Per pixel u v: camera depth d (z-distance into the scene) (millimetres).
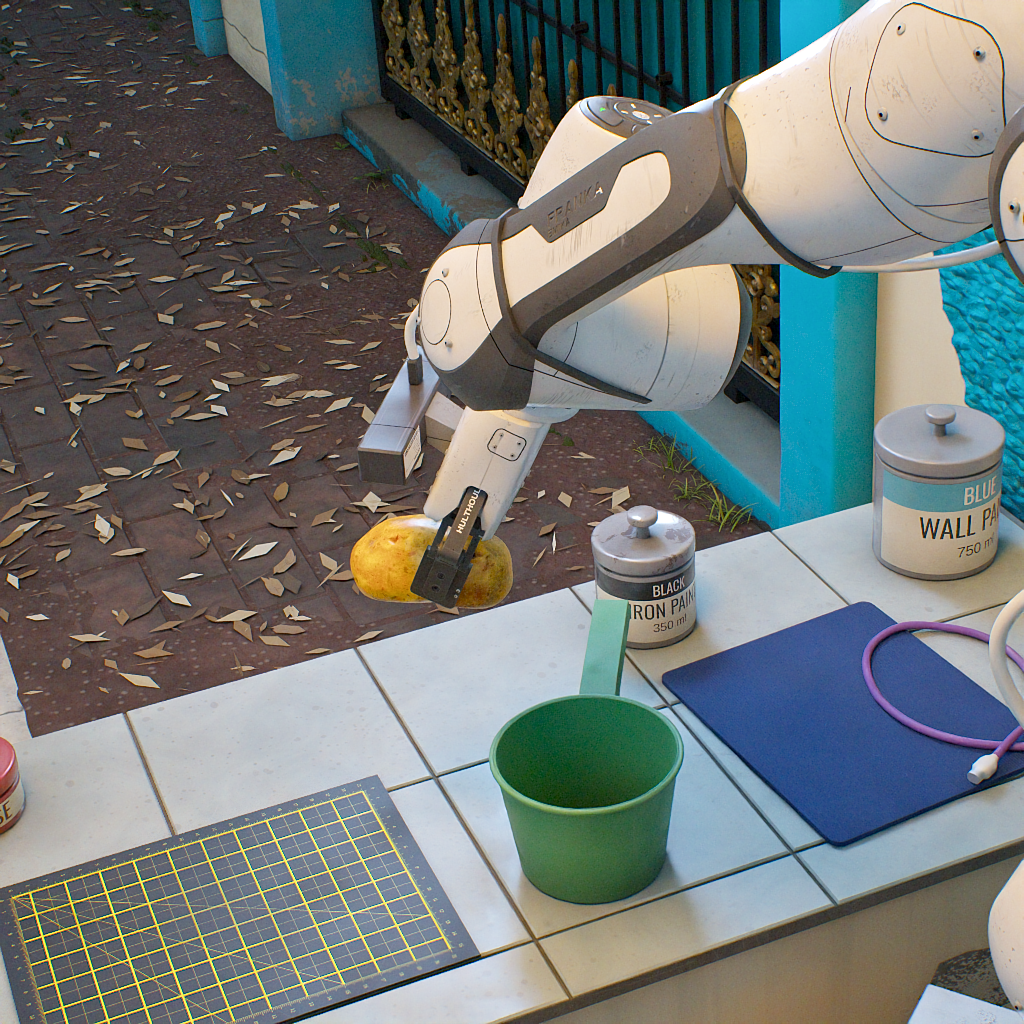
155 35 4778
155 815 1467
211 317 3274
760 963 1346
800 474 2164
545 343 977
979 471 1624
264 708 1578
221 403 2991
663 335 1016
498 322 972
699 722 1520
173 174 3898
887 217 832
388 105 4023
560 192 939
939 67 770
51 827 1463
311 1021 1269
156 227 3645
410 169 3682
